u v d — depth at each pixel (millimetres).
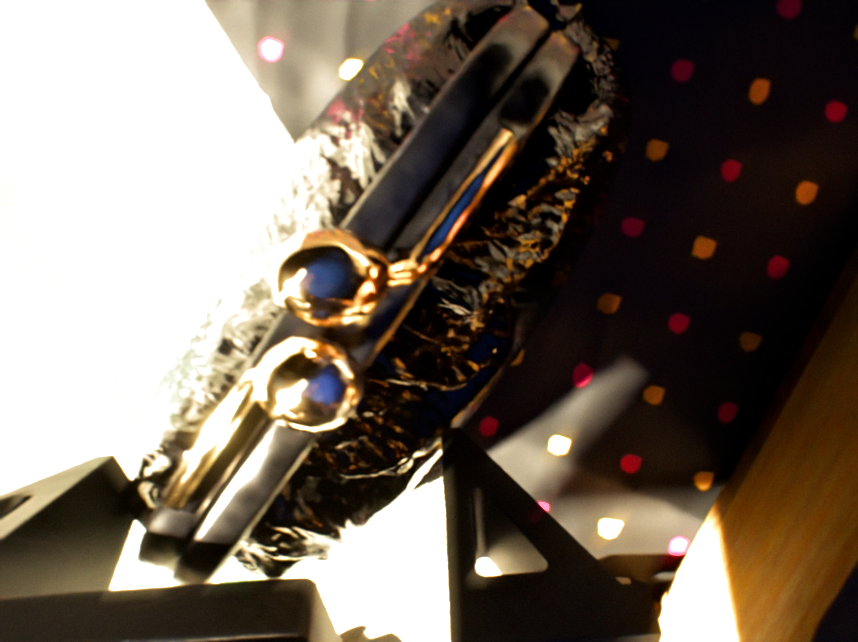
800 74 152
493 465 119
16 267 163
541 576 100
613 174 124
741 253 159
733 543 149
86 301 164
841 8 150
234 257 116
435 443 126
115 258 162
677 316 161
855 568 114
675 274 160
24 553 103
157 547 86
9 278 163
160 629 73
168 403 111
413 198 73
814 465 135
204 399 91
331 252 55
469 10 102
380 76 106
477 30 111
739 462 161
